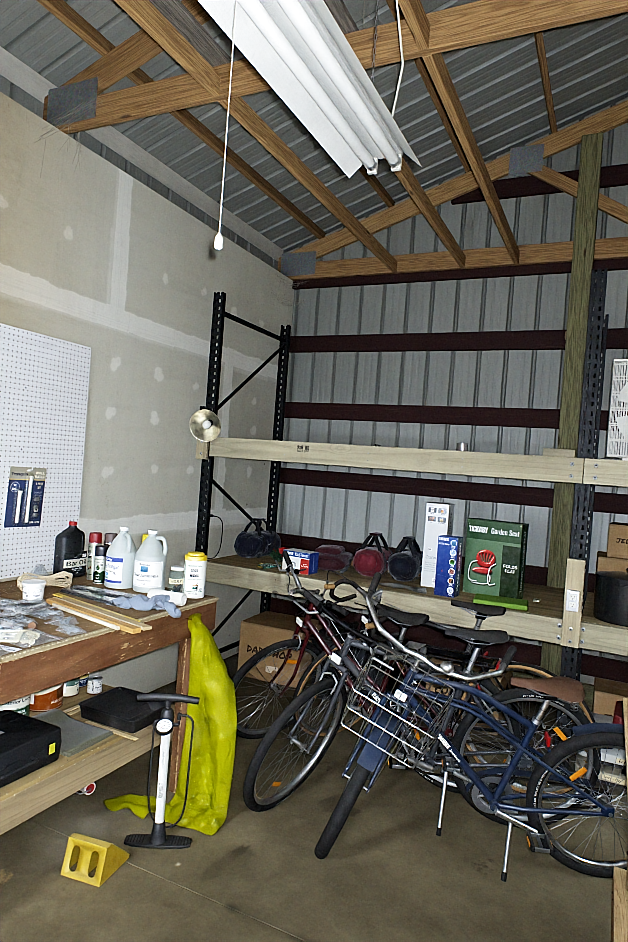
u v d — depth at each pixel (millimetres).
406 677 2571
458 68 3862
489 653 4749
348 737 3724
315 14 1474
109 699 2969
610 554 3815
